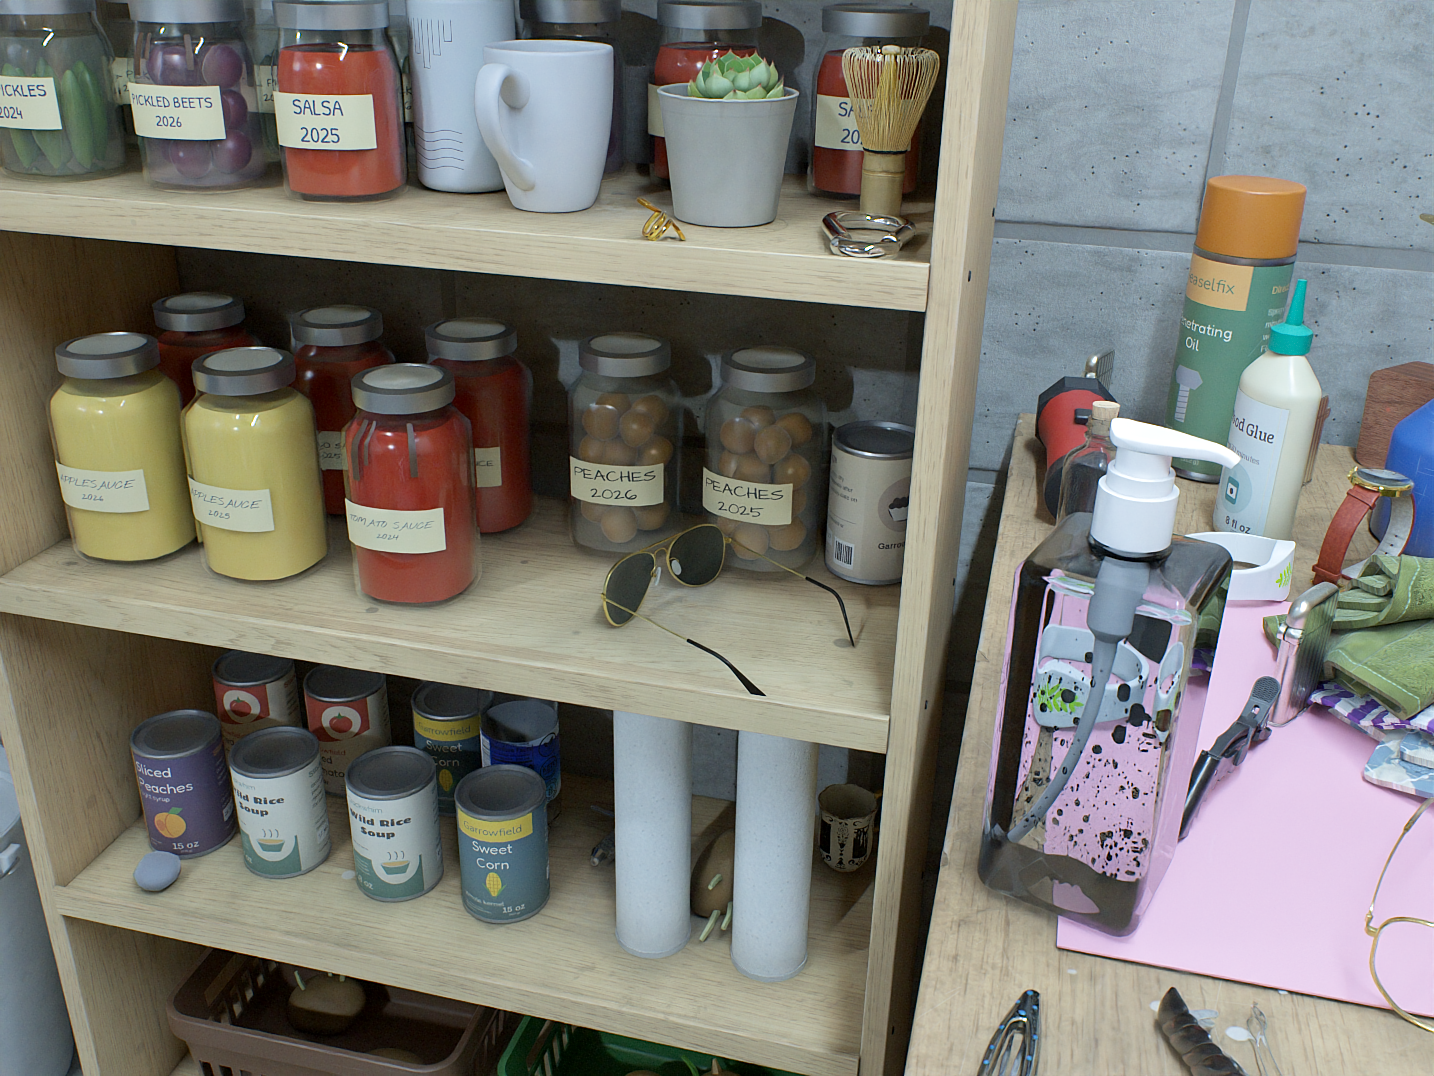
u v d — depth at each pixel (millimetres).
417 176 1007
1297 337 794
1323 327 1007
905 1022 1298
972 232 794
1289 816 594
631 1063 1398
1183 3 941
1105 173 1000
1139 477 470
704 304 1121
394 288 1187
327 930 1140
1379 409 961
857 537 1063
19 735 1106
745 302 1111
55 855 1167
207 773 1200
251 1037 1257
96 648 1185
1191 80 960
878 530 1056
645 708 932
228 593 1043
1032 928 529
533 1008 1079
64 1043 1552
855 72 839
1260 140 966
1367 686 624
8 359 1042
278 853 1186
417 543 996
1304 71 941
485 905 1145
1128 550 477
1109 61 968
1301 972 506
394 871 1160
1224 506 849
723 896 1127
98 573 1069
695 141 845
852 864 1211
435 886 1194
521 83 843
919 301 768
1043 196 1017
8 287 1033
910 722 888
